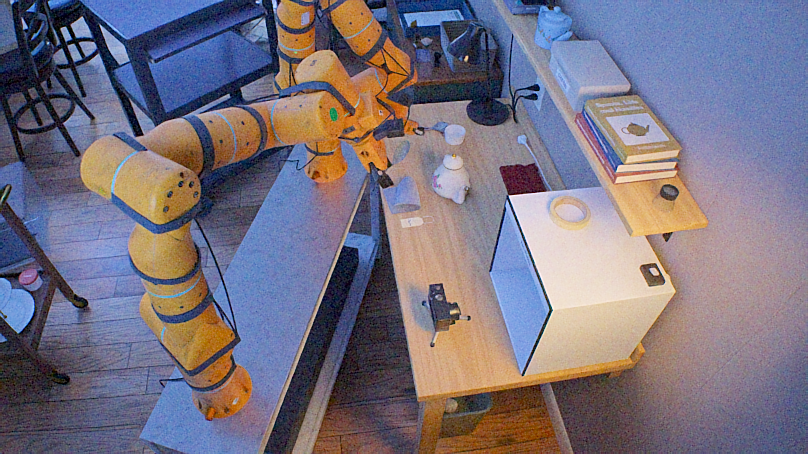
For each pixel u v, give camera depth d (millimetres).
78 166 3015
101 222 2714
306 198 1833
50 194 2859
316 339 1981
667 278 1149
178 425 1297
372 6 3081
